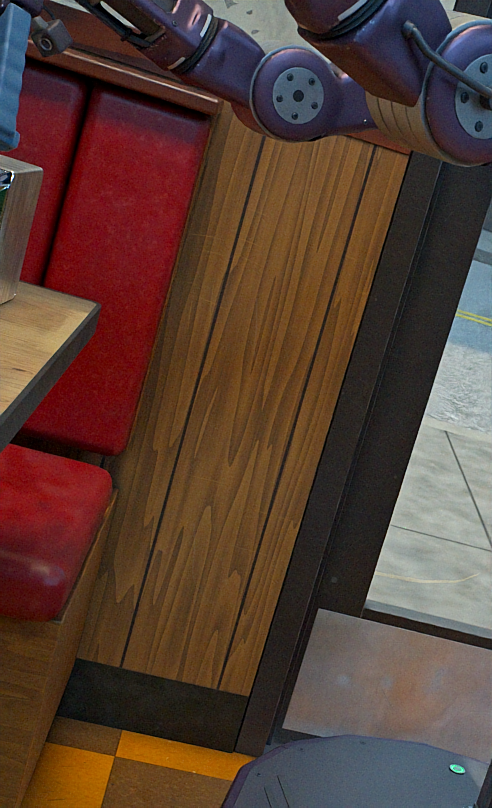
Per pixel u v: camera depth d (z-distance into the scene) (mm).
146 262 1797
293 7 818
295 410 1995
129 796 1926
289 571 2068
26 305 1290
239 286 1933
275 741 2208
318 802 1555
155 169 1773
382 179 1918
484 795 1616
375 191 1922
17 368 1072
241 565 2052
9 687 1517
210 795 1997
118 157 1762
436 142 881
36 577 1449
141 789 1954
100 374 1819
